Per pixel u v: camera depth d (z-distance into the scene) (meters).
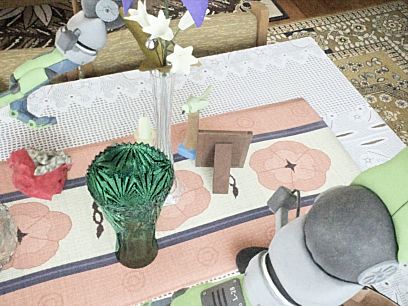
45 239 0.798
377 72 2.330
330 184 0.903
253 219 0.843
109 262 0.776
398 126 2.096
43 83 0.793
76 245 0.793
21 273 0.758
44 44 2.343
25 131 0.954
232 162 0.898
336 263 0.393
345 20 2.605
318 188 0.896
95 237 0.805
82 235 0.806
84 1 0.742
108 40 1.143
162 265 0.777
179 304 0.482
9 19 2.454
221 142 0.832
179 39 1.214
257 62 1.135
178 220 0.834
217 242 0.809
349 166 0.935
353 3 2.727
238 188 0.887
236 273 0.776
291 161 0.936
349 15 2.637
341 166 0.934
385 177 0.394
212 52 1.260
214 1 2.670
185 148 0.921
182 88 1.062
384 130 1.006
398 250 0.389
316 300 0.409
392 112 2.152
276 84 1.088
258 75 1.104
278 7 2.661
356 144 0.977
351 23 2.589
